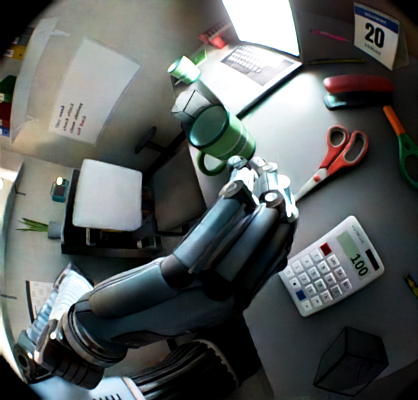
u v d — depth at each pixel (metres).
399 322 0.099
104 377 0.198
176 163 0.946
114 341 0.069
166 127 1.546
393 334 0.097
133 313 0.069
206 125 0.300
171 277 0.063
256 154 0.317
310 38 0.257
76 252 1.044
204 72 0.516
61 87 0.644
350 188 0.203
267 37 0.273
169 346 1.267
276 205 0.092
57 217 1.071
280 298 0.238
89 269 1.143
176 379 0.300
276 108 0.303
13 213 0.629
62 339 0.054
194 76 0.512
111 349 0.071
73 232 1.153
